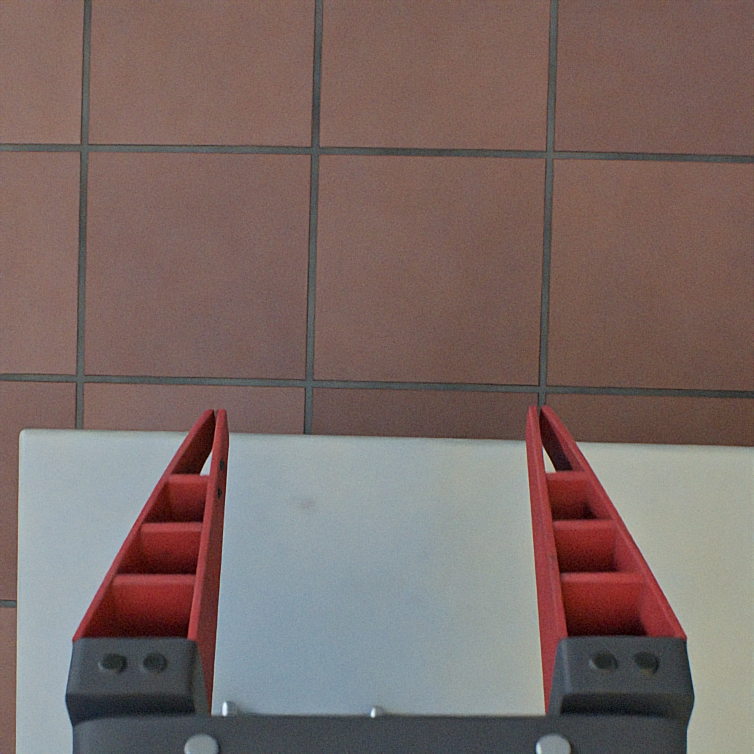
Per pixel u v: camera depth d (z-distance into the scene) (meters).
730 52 1.262
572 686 0.260
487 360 1.293
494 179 1.282
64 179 1.303
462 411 1.298
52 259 1.309
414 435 1.302
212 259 1.301
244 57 1.286
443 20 1.274
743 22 1.260
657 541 0.505
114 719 0.256
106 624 0.285
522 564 0.508
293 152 1.291
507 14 1.271
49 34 1.294
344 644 0.513
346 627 0.513
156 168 1.298
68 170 1.302
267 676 0.516
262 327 1.303
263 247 1.298
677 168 1.272
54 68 1.296
